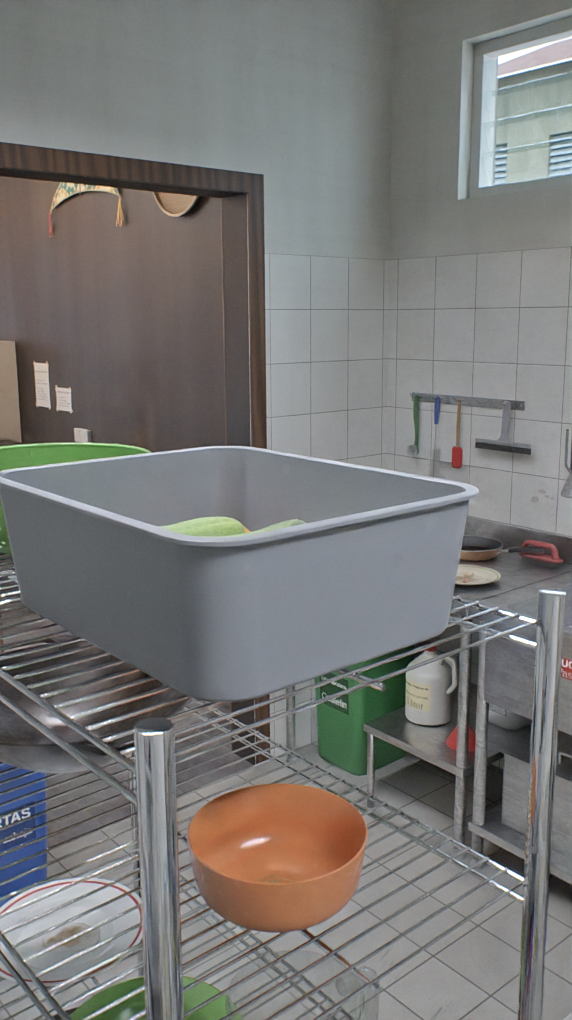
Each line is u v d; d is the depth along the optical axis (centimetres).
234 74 308.9
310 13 325.6
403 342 369.9
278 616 65.7
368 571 70.9
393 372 376.3
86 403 586.4
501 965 251.5
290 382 345.6
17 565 86.7
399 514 71.7
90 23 273.5
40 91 266.8
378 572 71.7
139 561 67.5
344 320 358.8
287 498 99.0
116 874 293.5
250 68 312.7
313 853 91.4
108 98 280.8
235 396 340.8
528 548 319.8
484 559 326.8
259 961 253.5
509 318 329.0
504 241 326.2
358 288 361.1
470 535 346.5
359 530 69.1
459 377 350.2
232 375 340.4
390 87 355.9
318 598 68.0
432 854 303.4
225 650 64.2
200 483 104.2
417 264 358.7
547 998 239.3
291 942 261.1
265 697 360.3
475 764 288.8
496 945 259.4
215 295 463.8
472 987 243.3
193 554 62.1
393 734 317.8
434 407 355.6
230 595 62.9
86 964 121.9
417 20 342.7
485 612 86.6
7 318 661.9
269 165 324.0
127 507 98.3
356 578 70.2
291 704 360.6
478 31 322.8
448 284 348.2
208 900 81.0
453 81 333.9
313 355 351.0
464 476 354.9
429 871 91.1
